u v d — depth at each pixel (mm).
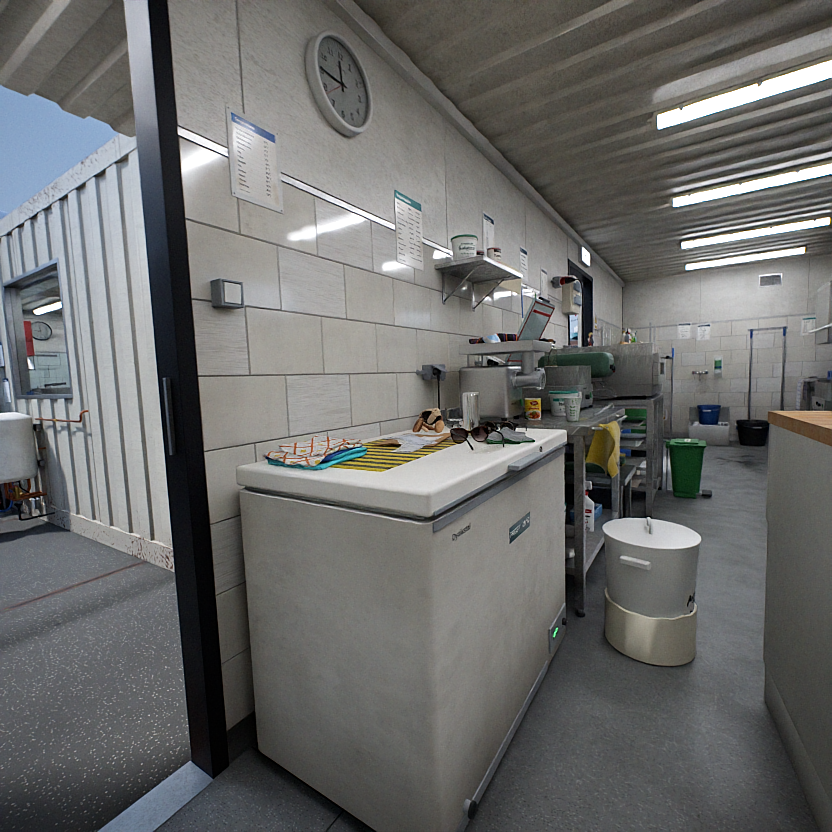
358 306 1673
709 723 1327
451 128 2249
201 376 1161
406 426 1957
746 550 2559
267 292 1326
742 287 6074
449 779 934
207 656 1180
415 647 883
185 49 1107
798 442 1149
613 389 2905
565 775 1174
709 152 2869
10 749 1329
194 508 1143
